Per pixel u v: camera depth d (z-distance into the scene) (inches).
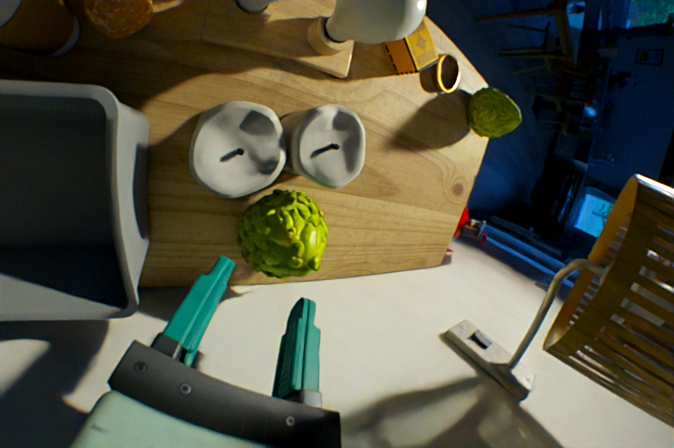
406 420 5.97
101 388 3.54
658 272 2.61
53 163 3.90
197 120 6.48
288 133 6.76
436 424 5.90
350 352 8.57
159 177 6.54
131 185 4.53
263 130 5.61
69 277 4.06
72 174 4.45
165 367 2.30
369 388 7.05
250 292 10.30
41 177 3.76
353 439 5.09
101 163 4.99
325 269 12.85
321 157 6.99
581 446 4.40
